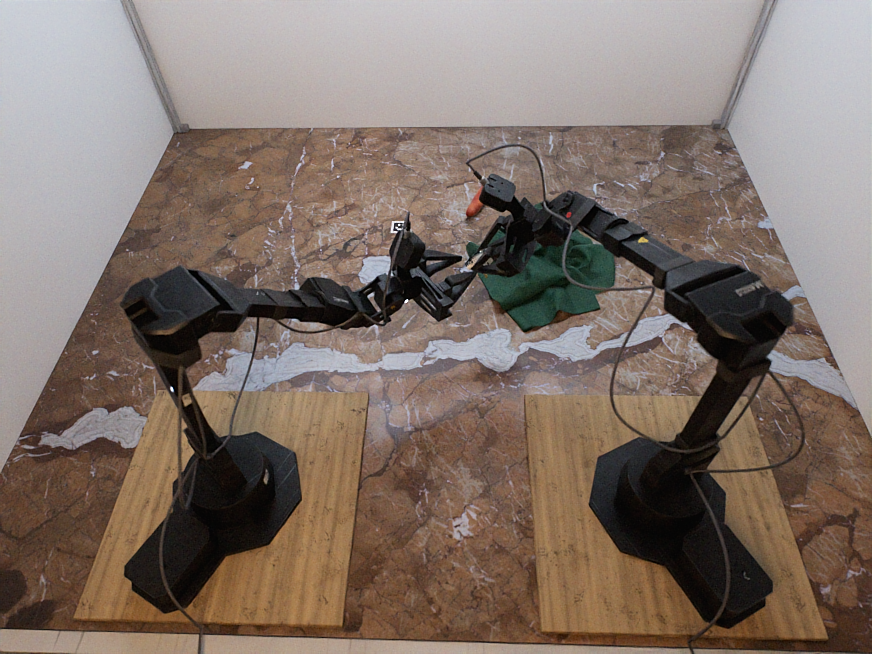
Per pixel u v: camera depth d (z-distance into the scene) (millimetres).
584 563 928
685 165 1543
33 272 1141
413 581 929
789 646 859
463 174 1546
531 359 1181
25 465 1070
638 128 1648
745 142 1531
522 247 985
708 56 1503
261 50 1527
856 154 1102
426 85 1586
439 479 1032
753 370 682
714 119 1635
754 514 968
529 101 1612
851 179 1116
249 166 1592
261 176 1564
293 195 1513
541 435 1066
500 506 999
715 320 645
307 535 968
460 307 1269
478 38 1486
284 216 1465
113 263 1381
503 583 924
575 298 1271
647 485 904
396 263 944
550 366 1170
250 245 1405
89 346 1233
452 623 891
